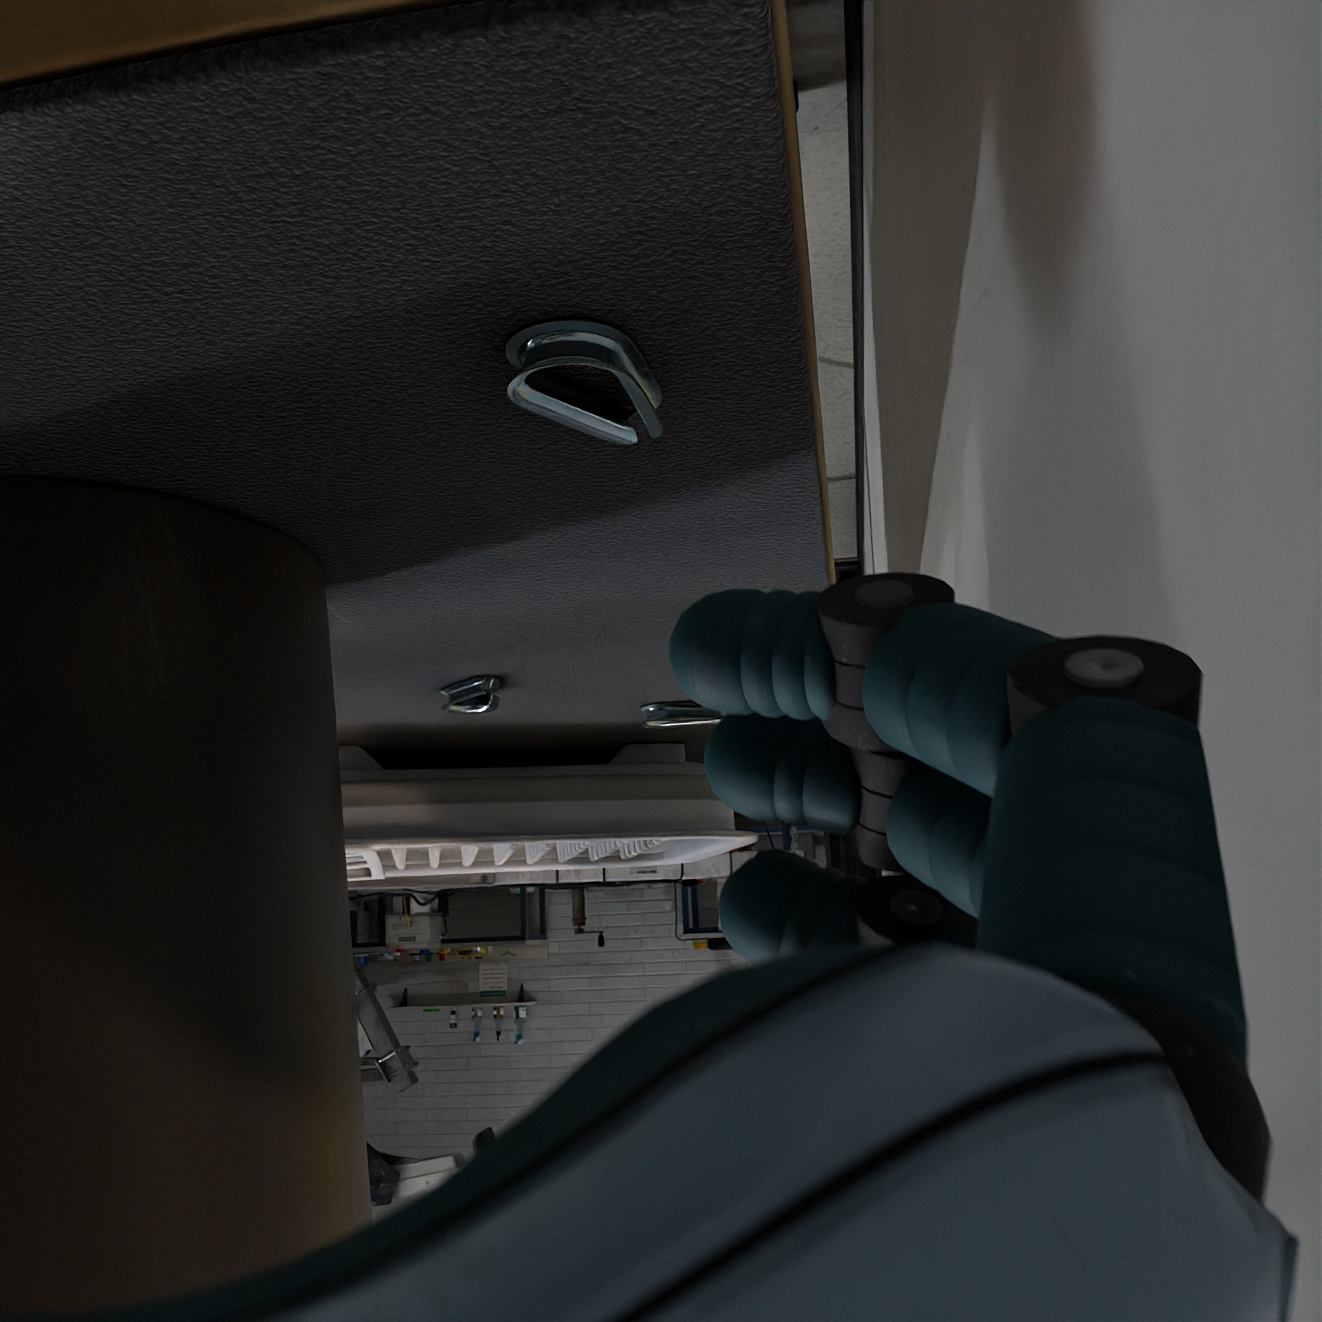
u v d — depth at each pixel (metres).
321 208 0.240
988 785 0.096
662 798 0.865
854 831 0.122
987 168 0.359
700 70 0.206
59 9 0.206
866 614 0.106
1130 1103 0.051
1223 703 0.164
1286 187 0.128
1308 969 0.138
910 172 0.664
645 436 0.355
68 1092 0.317
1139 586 0.207
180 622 0.371
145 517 0.374
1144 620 0.205
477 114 0.215
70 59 0.204
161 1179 0.321
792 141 0.237
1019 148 0.299
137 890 0.340
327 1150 0.367
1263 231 0.136
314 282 0.267
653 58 0.203
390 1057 6.611
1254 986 0.158
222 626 0.381
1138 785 0.077
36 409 0.322
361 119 0.215
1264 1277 0.052
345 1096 0.386
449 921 9.540
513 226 0.249
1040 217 0.277
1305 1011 0.140
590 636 0.584
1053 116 0.253
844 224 1.666
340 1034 0.390
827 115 1.441
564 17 0.193
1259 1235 0.053
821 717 0.112
